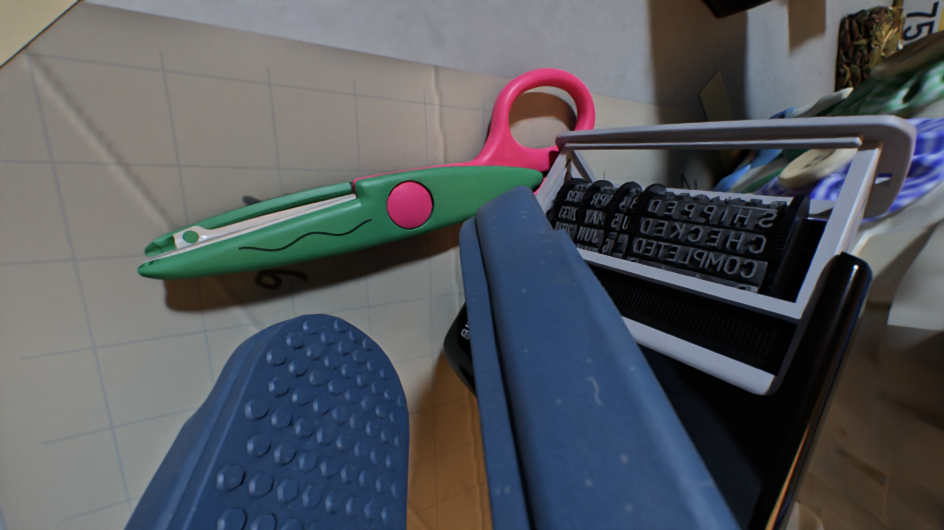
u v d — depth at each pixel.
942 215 0.071
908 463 0.072
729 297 0.062
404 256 0.105
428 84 0.100
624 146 0.091
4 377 0.070
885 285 0.071
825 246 0.057
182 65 0.075
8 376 0.070
